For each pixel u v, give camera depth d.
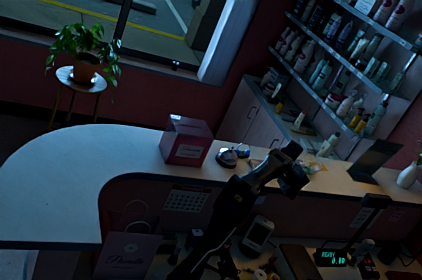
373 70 2.271
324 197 1.644
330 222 1.836
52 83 2.945
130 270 1.279
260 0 2.914
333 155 2.618
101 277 1.263
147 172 1.289
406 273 1.886
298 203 1.682
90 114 3.185
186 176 1.353
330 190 1.663
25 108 2.991
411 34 2.278
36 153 1.161
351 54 2.571
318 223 1.811
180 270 1.201
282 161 1.291
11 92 2.893
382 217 1.944
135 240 1.206
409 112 2.234
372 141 2.409
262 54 3.338
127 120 3.319
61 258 0.996
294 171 1.416
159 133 1.507
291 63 3.122
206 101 3.444
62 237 0.961
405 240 2.141
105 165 1.237
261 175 1.196
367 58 2.384
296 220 1.748
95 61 2.538
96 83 2.555
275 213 1.675
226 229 1.153
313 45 2.760
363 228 1.644
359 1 2.399
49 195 1.052
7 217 0.947
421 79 2.180
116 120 3.284
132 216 1.262
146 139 1.441
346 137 2.598
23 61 2.792
